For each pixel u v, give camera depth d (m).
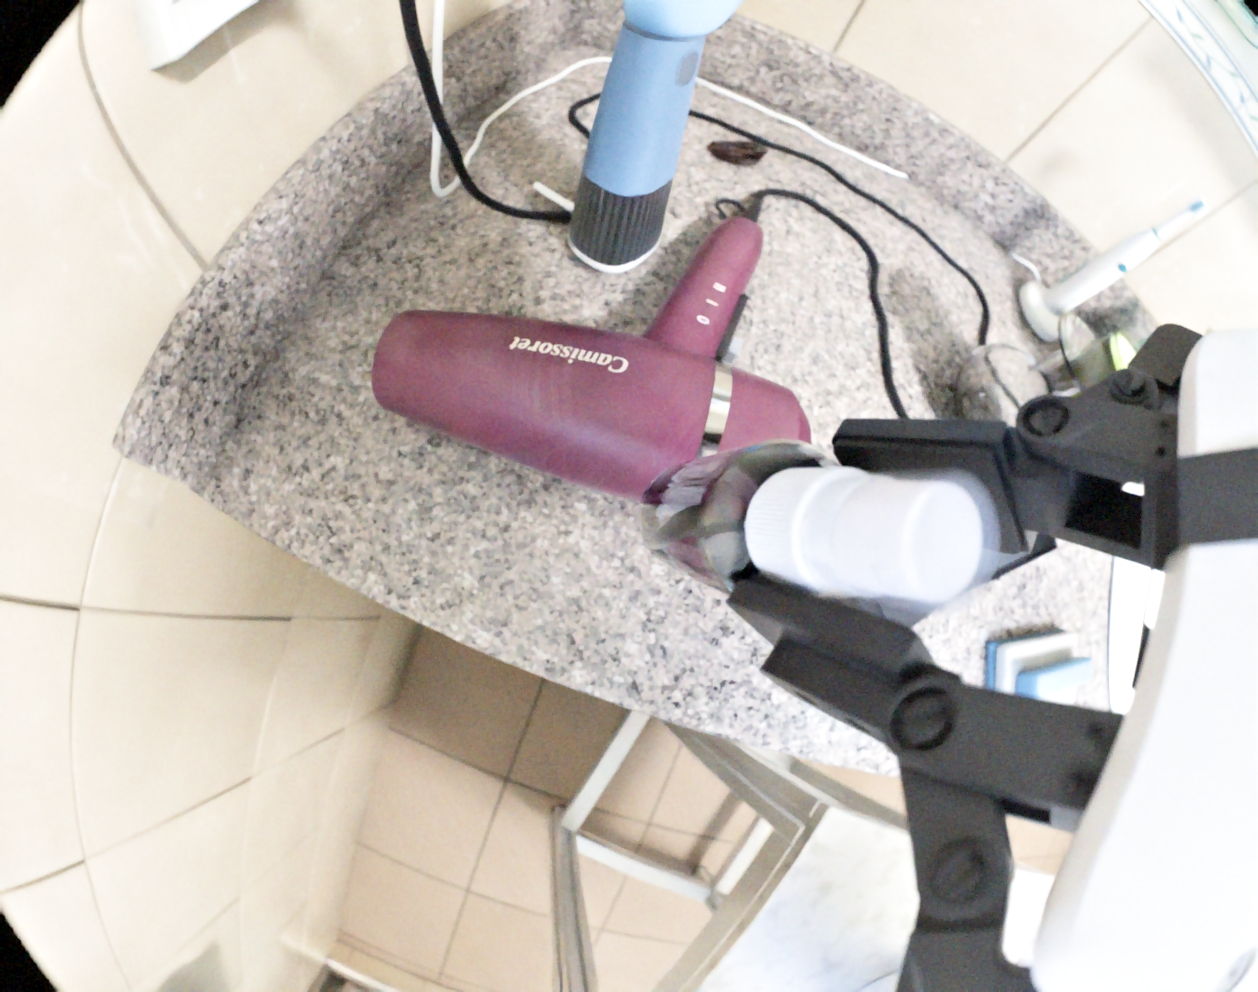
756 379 0.231
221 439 0.225
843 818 0.286
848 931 0.268
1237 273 0.218
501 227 0.296
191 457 0.200
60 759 0.091
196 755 0.261
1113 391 0.063
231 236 0.173
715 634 0.274
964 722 0.050
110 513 0.151
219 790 0.298
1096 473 0.059
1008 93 0.261
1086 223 0.336
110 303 0.109
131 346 0.136
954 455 0.077
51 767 0.079
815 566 0.078
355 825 0.821
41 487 0.091
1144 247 0.245
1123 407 0.055
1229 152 0.114
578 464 0.220
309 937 0.555
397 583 0.244
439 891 0.868
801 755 0.270
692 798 1.039
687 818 1.027
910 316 0.353
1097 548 0.070
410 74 0.215
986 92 0.274
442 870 0.884
